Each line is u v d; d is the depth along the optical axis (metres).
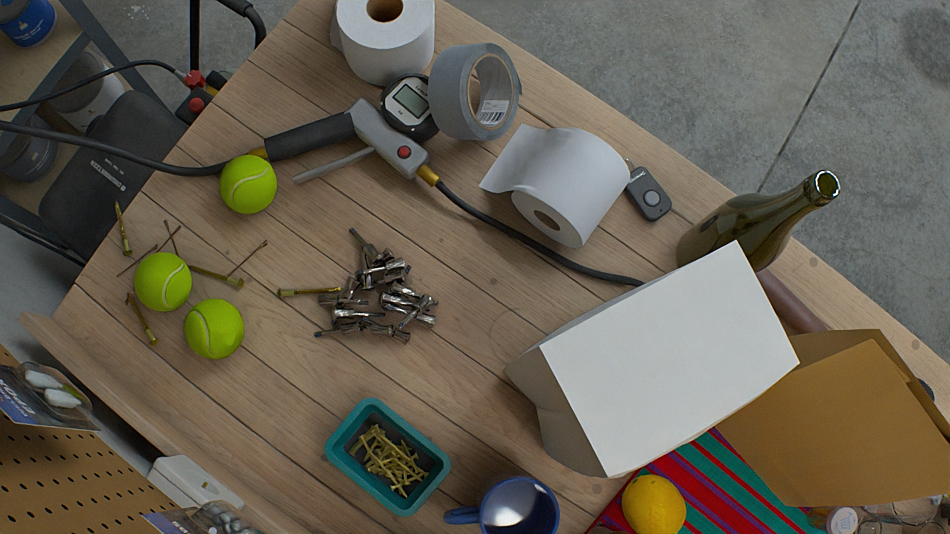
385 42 0.798
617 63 1.894
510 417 0.829
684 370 0.507
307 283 0.846
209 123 0.876
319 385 0.825
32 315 0.763
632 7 1.930
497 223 0.856
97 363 0.804
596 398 0.501
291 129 0.850
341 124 0.841
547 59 1.886
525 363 0.607
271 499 0.799
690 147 1.861
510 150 0.881
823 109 1.907
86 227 1.211
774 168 1.864
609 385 0.503
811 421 0.659
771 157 1.869
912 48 1.971
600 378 0.504
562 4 1.920
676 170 0.892
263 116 0.880
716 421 0.504
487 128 0.827
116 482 0.576
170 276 0.780
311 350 0.832
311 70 0.894
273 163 0.870
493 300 0.852
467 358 0.839
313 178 0.869
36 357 0.794
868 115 1.914
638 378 0.505
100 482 0.548
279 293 0.830
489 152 0.887
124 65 1.363
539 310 0.853
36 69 1.278
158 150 1.243
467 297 0.852
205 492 0.661
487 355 0.841
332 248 0.854
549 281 0.859
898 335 0.869
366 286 0.823
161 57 1.841
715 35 1.929
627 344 0.509
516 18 1.904
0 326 0.783
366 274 0.827
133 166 1.235
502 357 0.841
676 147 1.859
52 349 0.747
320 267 0.850
